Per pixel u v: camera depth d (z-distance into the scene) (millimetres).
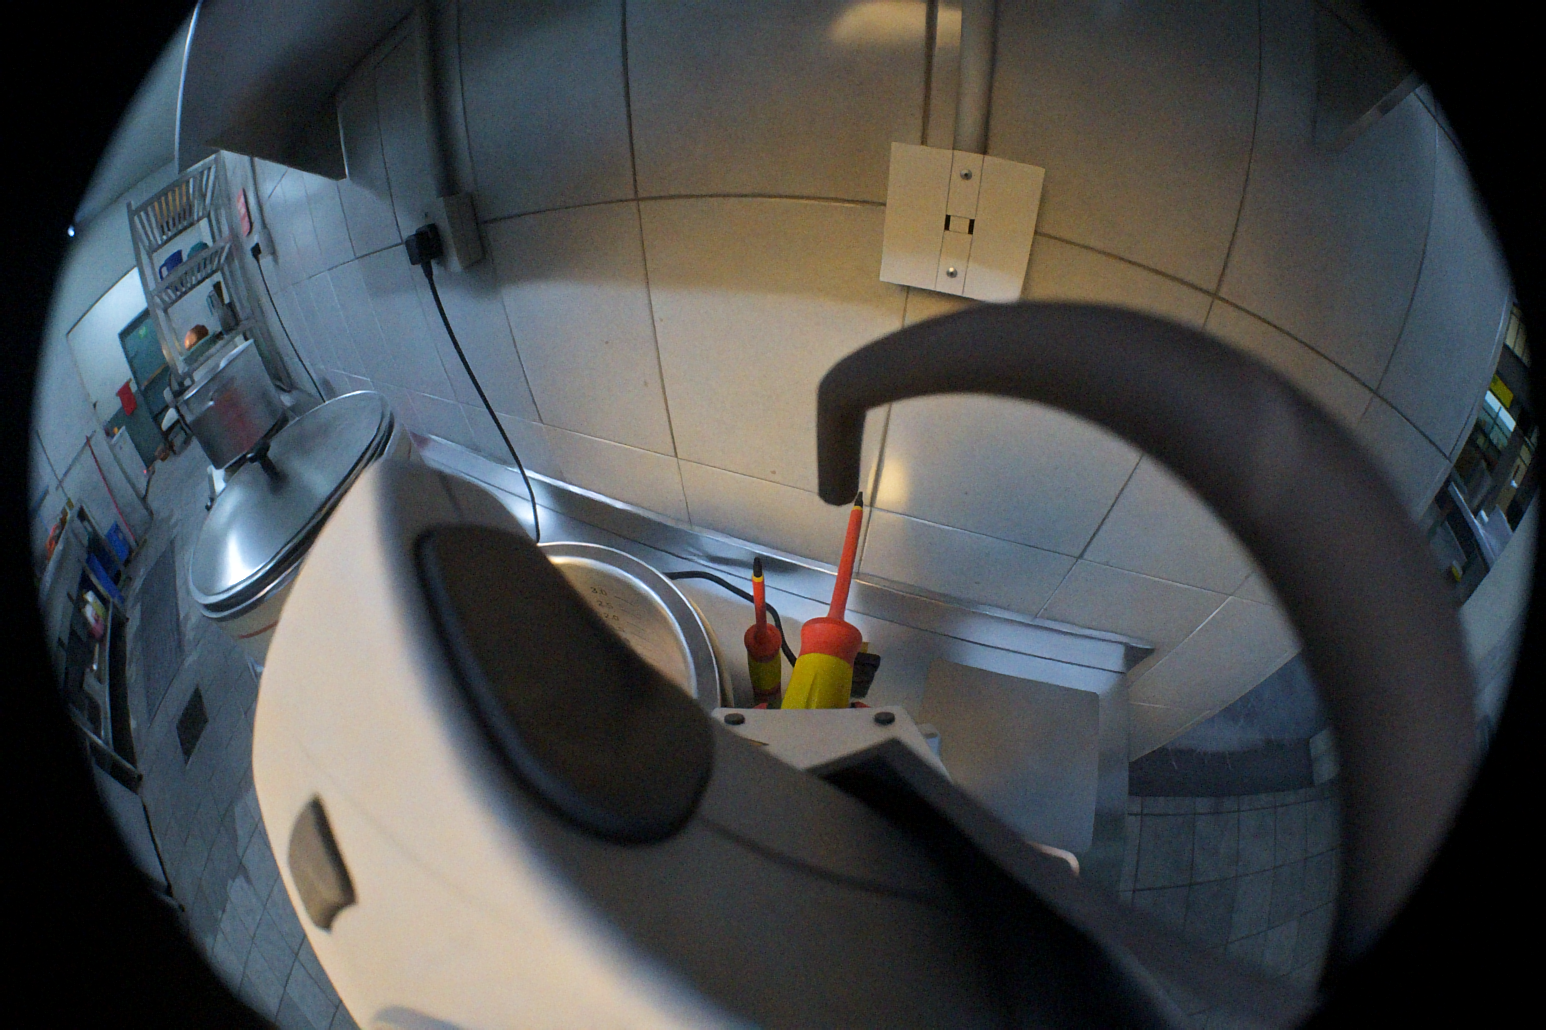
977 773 337
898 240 211
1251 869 395
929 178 184
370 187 330
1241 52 70
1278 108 78
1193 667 368
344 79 217
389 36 182
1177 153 137
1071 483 301
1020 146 178
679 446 431
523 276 356
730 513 471
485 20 181
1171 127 129
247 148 149
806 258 270
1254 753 645
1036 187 166
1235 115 100
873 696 406
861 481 378
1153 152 145
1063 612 391
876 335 289
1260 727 695
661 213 279
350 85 225
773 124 216
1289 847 370
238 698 638
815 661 192
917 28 152
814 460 381
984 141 175
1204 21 71
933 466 341
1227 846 485
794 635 460
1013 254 193
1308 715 644
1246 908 314
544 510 593
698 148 239
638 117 232
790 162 230
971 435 311
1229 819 539
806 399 344
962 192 182
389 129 269
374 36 166
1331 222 95
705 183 255
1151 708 446
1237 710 764
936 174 181
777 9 163
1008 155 185
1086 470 289
